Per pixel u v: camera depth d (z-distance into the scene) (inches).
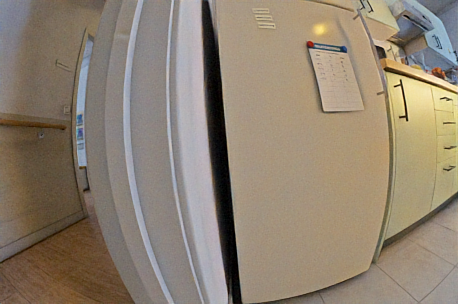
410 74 14.71
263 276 15.62
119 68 5.21
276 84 14.65
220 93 39.84
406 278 10.75
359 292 13.30
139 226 5.50
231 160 15.10
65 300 10.81
